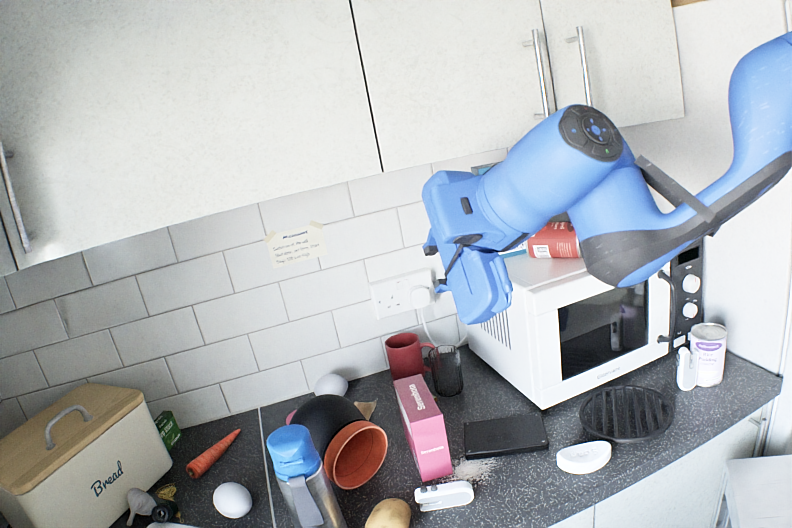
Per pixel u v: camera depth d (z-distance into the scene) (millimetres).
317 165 768
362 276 1182
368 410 1043
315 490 671
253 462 977
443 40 774
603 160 444
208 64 680
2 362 965
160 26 643
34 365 993
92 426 829
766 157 430
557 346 924
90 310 1009
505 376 1085
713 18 819
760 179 436
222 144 717
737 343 997
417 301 1177
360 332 1218
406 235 1189
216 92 694
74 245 684
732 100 460
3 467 715
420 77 779
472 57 795
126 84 650
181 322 1080
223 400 1156
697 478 908
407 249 1199
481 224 539
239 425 1119
